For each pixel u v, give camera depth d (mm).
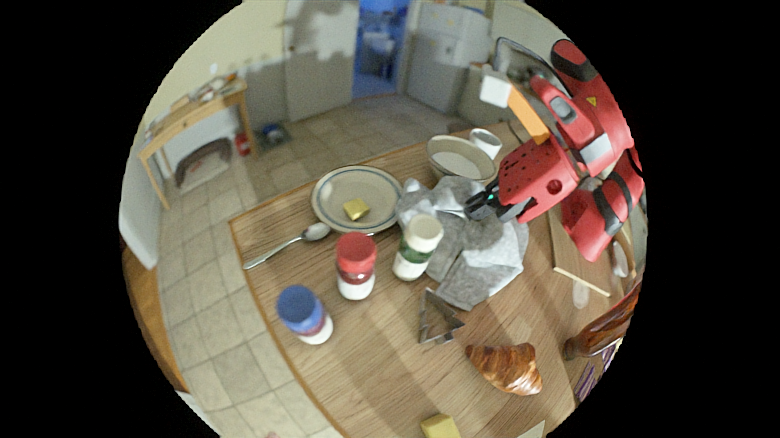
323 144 2037
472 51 2061
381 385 216
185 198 1447
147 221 1015
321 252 316
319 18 1453
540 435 131
